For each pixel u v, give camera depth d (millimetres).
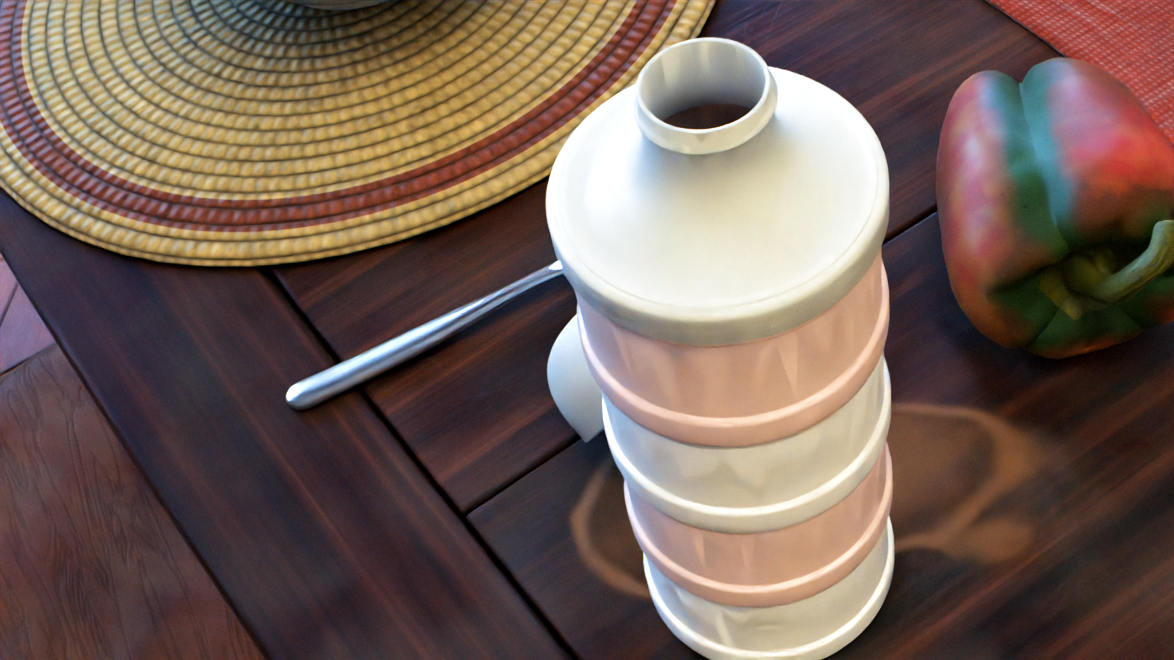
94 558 806
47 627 791
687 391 357
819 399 369
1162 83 575
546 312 526
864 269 346
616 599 482
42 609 795
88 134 552
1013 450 507
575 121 556
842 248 339
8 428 837
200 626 789
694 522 404
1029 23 586
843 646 475
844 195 344
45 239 536
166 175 543
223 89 561
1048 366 522
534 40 573
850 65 576
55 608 795
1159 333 529
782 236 337
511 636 475
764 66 324
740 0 590
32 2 582
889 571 478
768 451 379
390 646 473
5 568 803
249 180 542
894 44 582
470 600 480
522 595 485
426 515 492
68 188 540
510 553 487
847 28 584
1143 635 482
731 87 338
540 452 503
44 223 539
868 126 355
